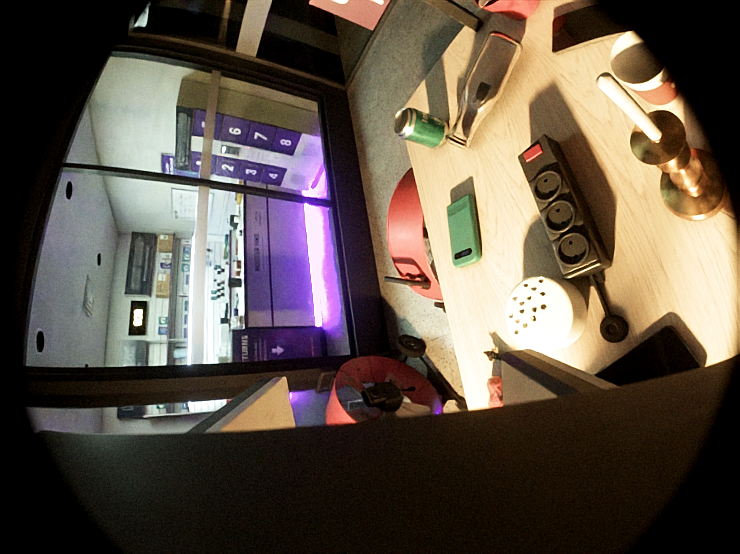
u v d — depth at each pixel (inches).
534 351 3.36
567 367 2.65
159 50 99.07
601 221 16.52
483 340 23.56
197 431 2.21
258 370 80.45
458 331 25.79
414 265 47.66
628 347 15.16
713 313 11.82
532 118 20.21
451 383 77.99
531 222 20.39
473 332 24.43
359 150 125.82
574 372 2.49
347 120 131.70
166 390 64.42
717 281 11.69
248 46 120.02
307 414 169.62
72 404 58.25
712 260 11.89
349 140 127.70
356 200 117.71
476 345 24.13
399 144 101.15
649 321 14.34
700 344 12.26
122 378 65.09
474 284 24.50
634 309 14.99
